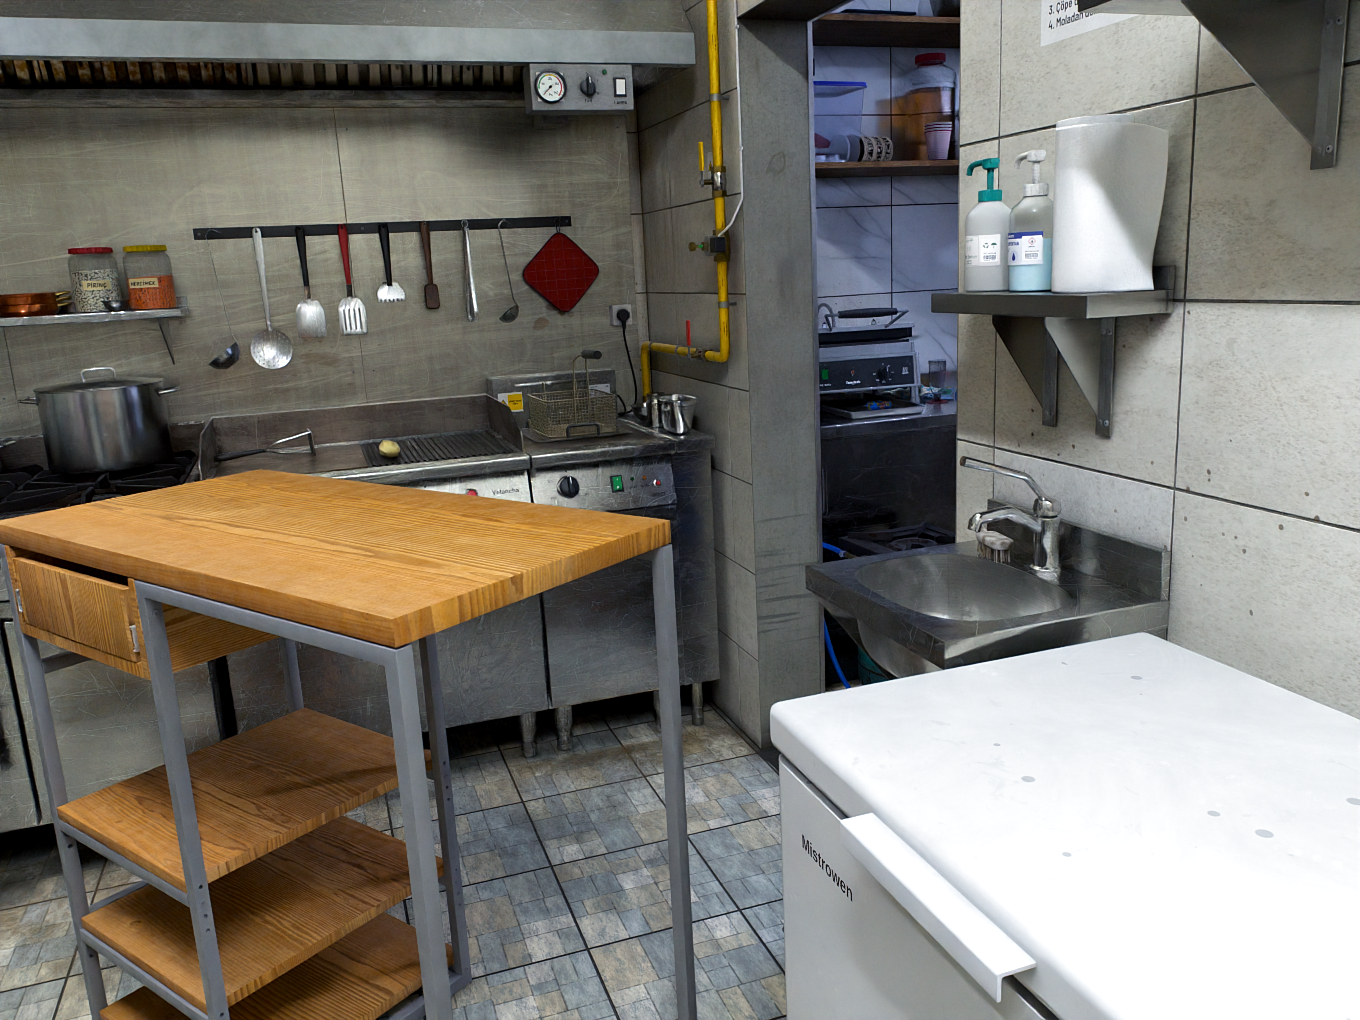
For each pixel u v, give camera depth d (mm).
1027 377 1622
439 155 3184
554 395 3321
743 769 2890
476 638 2828
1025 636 1391
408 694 1173
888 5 3569
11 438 2935
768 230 2703
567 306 3364
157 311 2811
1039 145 1603
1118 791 976
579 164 3326
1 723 2362
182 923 1872
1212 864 854
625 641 2977
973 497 1875
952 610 1749
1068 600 1506
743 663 3052
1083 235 1368
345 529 1576
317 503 1776
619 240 3414
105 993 1957
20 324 2714
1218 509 1365
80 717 2418
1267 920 780
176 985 1709
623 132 3352
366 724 2774
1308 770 996
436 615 1195
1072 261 1385
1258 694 1168
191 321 3049
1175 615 1457
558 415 3337
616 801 2751
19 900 2437
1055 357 1619
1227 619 1372
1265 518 1298
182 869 1632
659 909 2278
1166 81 1362
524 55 2551
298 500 1809
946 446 3378
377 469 2687
